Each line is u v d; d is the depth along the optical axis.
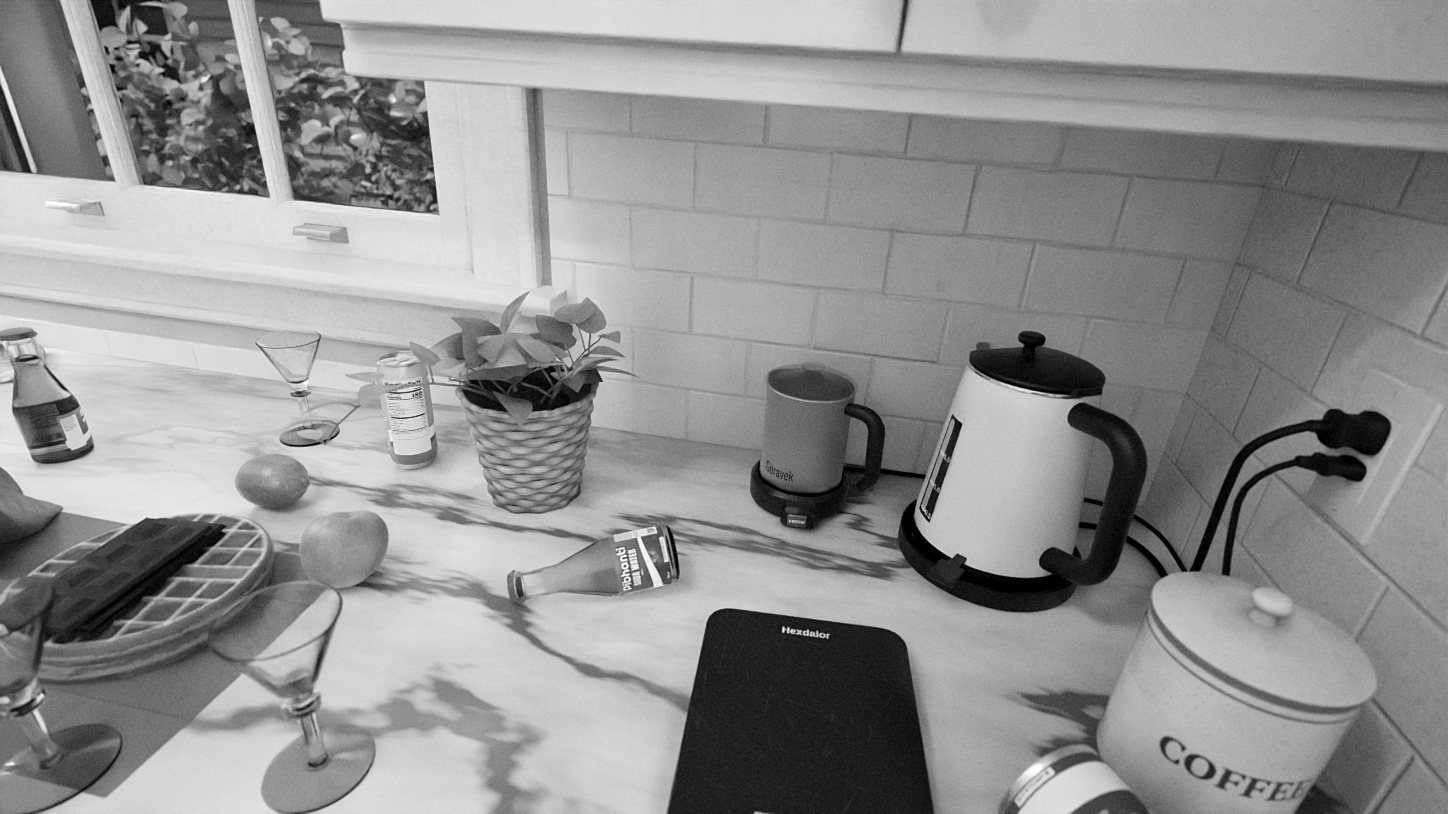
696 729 0.478
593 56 0.458
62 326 1.037
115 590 0.513
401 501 0.740
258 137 0.891
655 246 0.811
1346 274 0.545
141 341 1.020
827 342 0.819
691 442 0.907
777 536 0.725
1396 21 0.355
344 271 0.865
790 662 0.540
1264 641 0.404
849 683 0.524
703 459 0.867
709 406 0.884
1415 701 0.434
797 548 0.708
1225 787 0.411
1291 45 0.368
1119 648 0.603
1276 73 0.374
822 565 0.684
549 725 0.494
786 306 0.810
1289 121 0.397
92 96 0.912
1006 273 0.748
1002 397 0.595
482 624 0.581
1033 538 0.620
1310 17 0.361
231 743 0.465
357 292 0.858
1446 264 0.455
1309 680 0.384
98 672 0.498
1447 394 0.441
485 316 0.881
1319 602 0.526
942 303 0.775
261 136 0.890
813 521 0.724
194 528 0.586
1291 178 0.631
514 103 0.760
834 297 0.795
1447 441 0.437
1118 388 0.776
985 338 0.782
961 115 0.428
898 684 0.526
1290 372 0.595
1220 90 0.400
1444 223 0.461
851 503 0.794
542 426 0.674
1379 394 0.489
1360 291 0.528
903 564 0.694
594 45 0.455
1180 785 0.427
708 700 0.501
